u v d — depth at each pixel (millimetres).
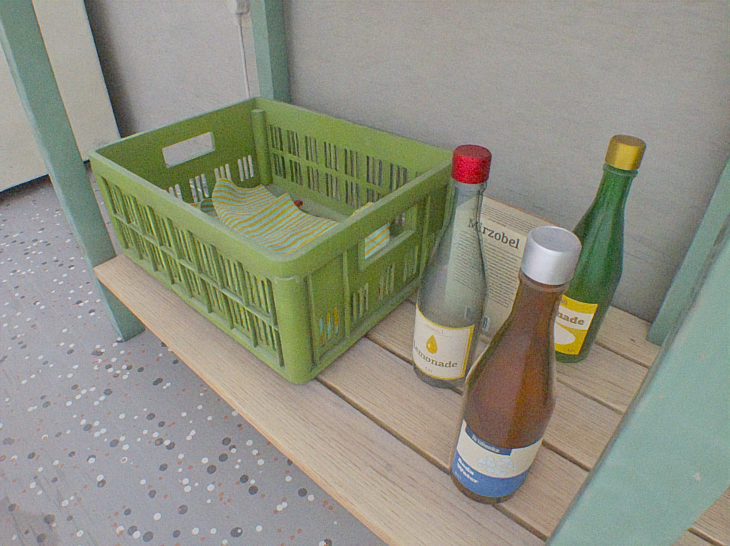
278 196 807
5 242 1009
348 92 751
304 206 777
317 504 537
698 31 407
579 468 404
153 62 1137
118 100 1391
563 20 488
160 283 630
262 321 470
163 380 690
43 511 518
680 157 470
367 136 640
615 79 480
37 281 889
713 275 118
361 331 523
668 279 537
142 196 513
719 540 342
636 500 170
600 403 469
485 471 349
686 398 138
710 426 136
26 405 645
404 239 520
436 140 679
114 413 639
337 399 473
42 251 977
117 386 679
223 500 540
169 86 1136
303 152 745
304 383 487
